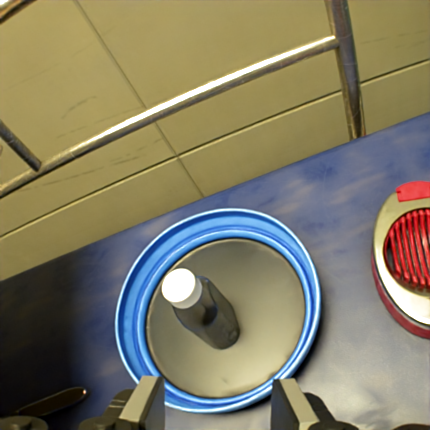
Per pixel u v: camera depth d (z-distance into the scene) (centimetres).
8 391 37.9
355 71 37.7
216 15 45.7
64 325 40.1
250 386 29.9
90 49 45.9
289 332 31.1
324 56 52.9
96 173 62.6
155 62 49.4
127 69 49.4
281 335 31.2
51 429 33.7
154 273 38.4
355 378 27.5
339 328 30.1
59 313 41.2
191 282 26.3
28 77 46.8
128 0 42.0
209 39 48.2
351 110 42.0
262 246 36.5
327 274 33.0
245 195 40.8
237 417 29.0
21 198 63.4
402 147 37.0
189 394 31.1
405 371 26.4
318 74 55.2
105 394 34.0
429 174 34.3
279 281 33.9
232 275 35.7
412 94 60.7
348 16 32.8
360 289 31.2
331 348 29.5
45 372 37.6
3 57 43.6
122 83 50.9
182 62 50.1
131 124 38.7
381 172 36.4
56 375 37.0
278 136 63.6
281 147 65.7
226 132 61.1
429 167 34.7
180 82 52.5
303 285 32.3
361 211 35.0
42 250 75.4
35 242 73.1
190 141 61.2
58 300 42.3
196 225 38.2
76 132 55.5
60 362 37.7
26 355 39.7
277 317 32.1
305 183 38.9
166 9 43.9
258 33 48.6
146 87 52.1
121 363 35.2
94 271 42.7
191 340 33.6
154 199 70.1
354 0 46.3
